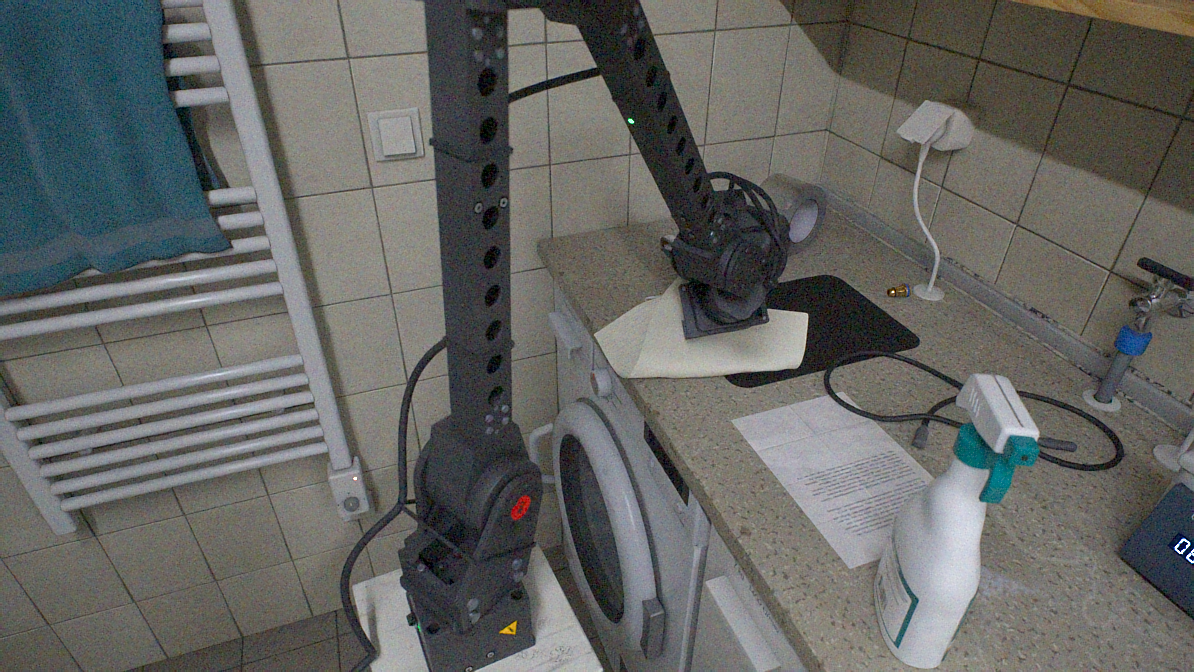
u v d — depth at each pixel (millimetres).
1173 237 840
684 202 631
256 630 1591
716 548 836
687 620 1001
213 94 928
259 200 1021
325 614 1638
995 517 749
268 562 1497
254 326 1207
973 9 1037
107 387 1173
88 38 835
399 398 1390
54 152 877
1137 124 854
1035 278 1027
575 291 1141
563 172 1255
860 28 1261
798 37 1274
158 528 1355
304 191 1116
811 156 1427
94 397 1091
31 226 912
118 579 1386
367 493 1418
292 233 1077
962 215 1129
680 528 949
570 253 1251
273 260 1079
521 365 1452
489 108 401
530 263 1331
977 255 1116
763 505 763
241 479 1362
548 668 588
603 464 1117
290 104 1043
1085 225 940
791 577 686
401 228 1205
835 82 1351
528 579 661
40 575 1319
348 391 1341
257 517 1424
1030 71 972
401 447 571
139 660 1517
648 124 543
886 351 988
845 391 927
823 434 857
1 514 1227
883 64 1226
